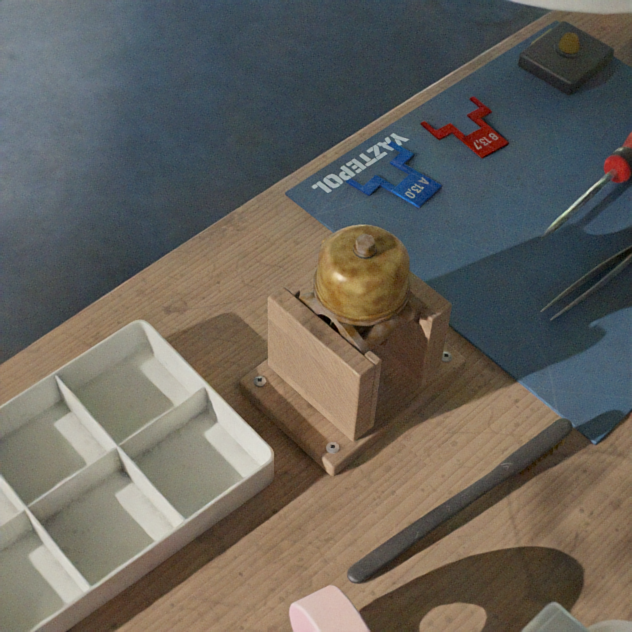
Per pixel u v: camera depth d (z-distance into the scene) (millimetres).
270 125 2231
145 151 2180
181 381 767
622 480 735
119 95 2276
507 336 800
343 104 2274
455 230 858
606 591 687
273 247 846
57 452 733
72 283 1979
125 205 2093
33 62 2335
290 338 718
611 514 720
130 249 2030
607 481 735
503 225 863
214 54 2358
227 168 2158
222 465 732
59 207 2086
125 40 2383
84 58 2345
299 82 2311
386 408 750
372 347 697
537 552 703
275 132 2219
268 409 748
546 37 979
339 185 883
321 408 740
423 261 839
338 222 859
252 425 753
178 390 765
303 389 745
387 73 2339
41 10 2444
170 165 2158
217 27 2416
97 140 2195
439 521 699
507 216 869
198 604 675
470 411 765
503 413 765
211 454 737
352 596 682
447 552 701
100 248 2029
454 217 866
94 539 696
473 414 764
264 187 2128
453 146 913
